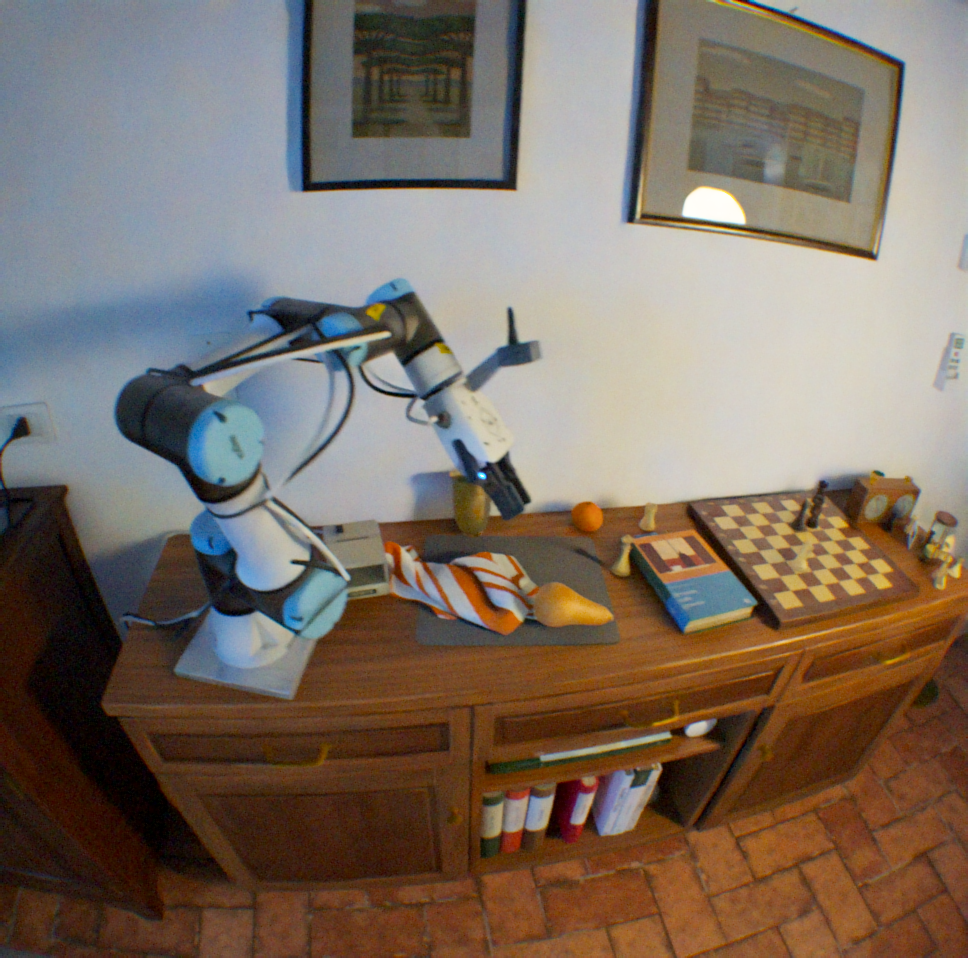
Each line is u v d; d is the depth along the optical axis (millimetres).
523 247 877
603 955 1027
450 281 886
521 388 1003
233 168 728
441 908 1124
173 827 1204
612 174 837
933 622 950
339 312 597
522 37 689
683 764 1247
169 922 980
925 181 906
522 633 851
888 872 1121
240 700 705
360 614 870
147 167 694
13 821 712
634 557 997
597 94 766
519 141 773
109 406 867
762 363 1063
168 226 748
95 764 911
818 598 901
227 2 594
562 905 1141
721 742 1066
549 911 1127
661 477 1158
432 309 904
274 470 994
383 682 758
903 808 1285
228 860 929
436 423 657
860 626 880
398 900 1133
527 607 866
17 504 844
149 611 827
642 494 1171
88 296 767
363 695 736
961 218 959
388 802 877
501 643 832
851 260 977
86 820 820
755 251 941
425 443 1024
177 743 723
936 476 1348
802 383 1105
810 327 1040
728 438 1140
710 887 1163
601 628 866
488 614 851
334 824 895
